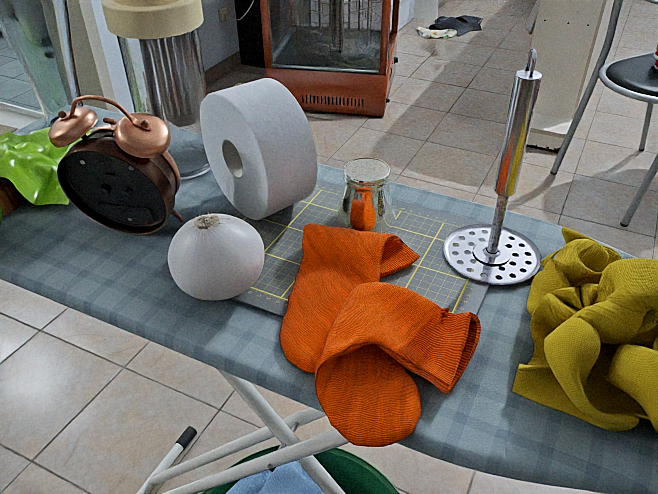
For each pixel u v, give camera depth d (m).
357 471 1.236
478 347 0.510
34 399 1.521
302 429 1.445
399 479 1.341
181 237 0.520
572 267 0.516
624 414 0.434
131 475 1.354
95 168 0.587
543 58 2.432
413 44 3.498
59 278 0.584
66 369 1.597
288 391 0.484
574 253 0.527
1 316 1.756
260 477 1.208
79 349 1.653
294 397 0.484
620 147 2.520
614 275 0.480
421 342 0.500
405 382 0.470
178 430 1.445
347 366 0.474
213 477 0.960
